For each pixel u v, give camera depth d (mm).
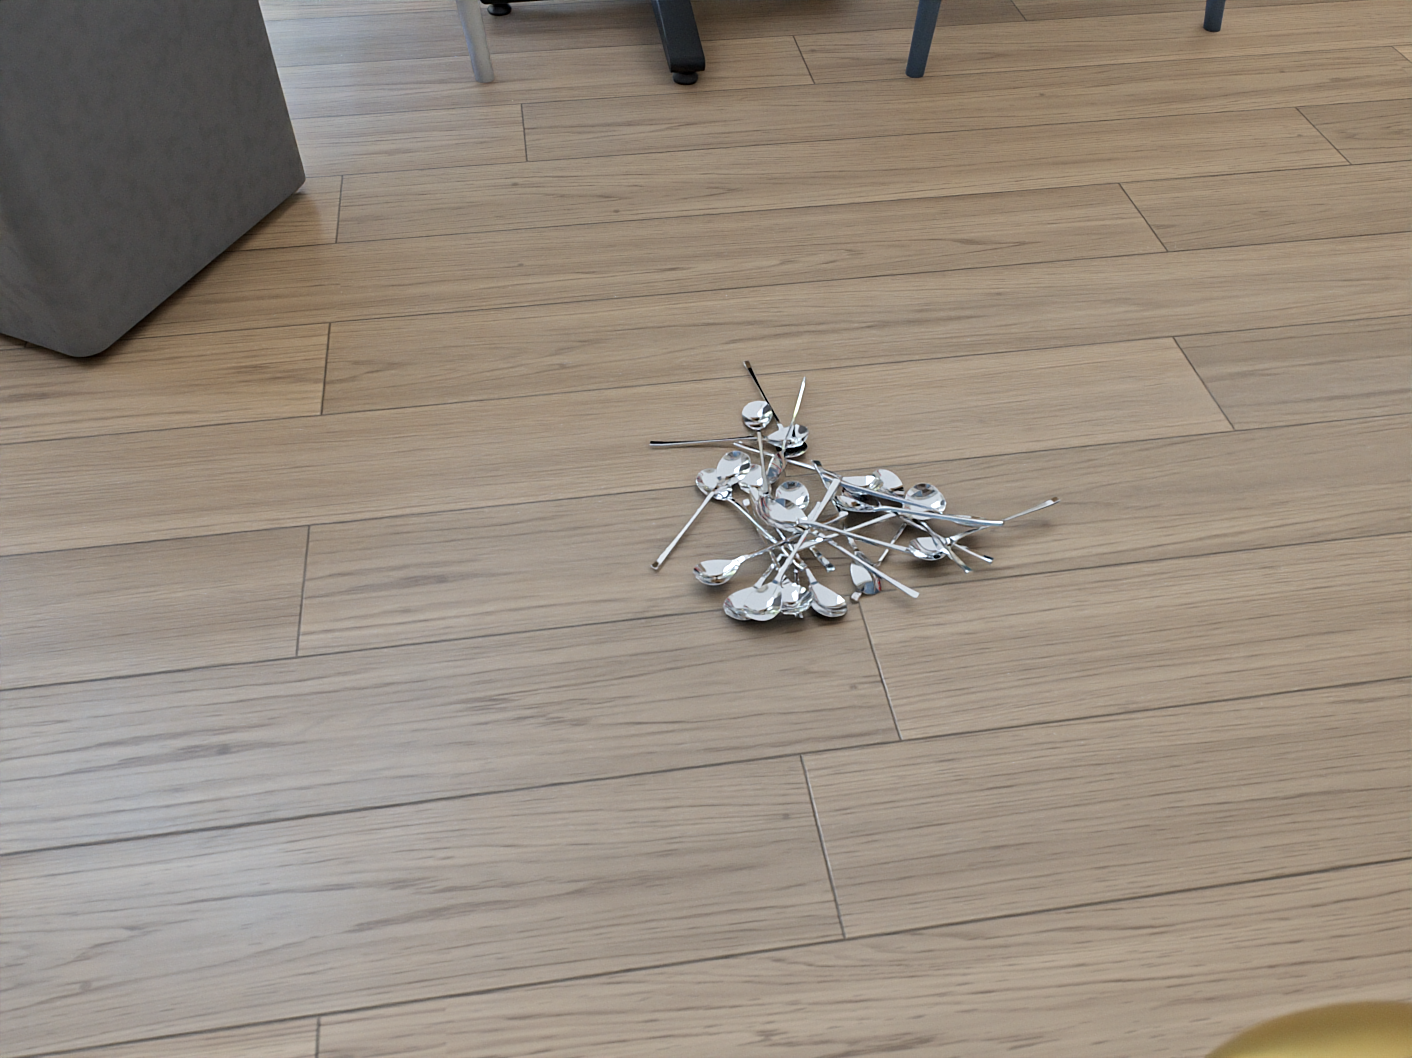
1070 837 781
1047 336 1138
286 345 1121
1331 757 824
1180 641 891
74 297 1041
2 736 828
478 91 1455
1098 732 837
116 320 1092
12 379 1085
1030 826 787
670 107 1431
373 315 1153
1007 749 827
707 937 734
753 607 894
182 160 1109
